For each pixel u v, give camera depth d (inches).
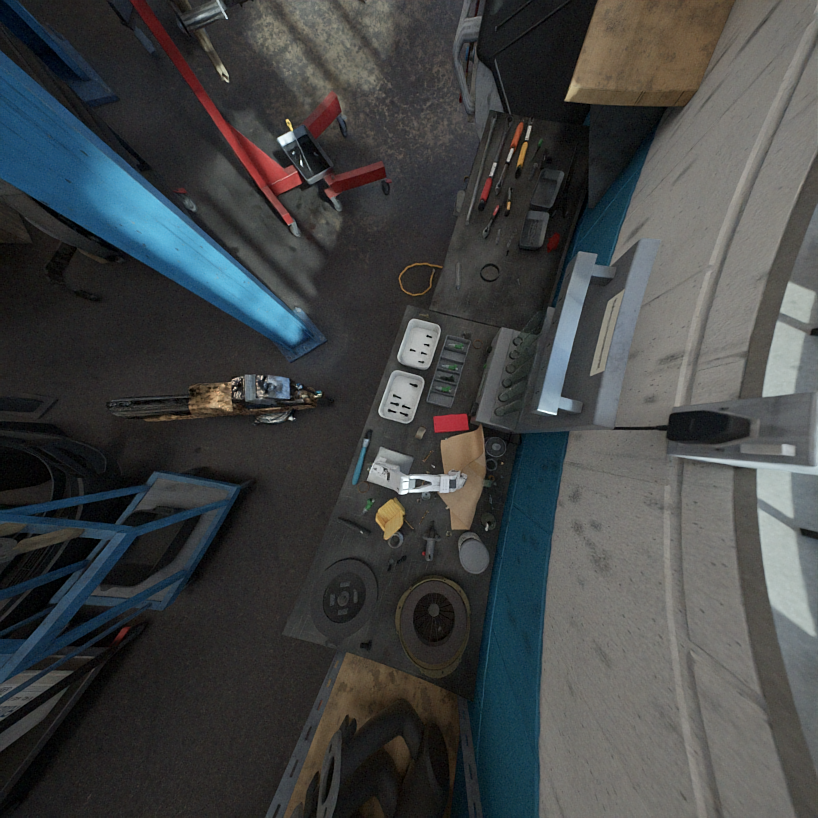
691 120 22.78
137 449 64.51
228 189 79.37
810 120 14.45
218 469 63.55
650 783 12.08
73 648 52.68
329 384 68.29
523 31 39.15
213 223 77.24
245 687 55.64
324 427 65.83
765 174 14.92
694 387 13.03
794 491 10.15
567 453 20.96
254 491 62.51
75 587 39.51
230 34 87.38
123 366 68.56
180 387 67.66
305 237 77.33
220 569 59.32
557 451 22.58
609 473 16.15
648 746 12.14
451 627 26.23
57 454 54.66
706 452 10.41
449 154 83.25
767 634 9.47
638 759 12.47
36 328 70.02
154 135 81.24
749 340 11.93
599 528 15.71
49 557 53.12
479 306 36.33
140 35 82.36
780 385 10.92
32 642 38.57
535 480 25.02
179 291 72.99
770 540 9.82
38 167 31.27
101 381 67.72
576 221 36.63
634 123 28.31
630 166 29.37
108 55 84.39
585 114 43.42
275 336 62.00
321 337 69.26
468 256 37.94
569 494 19.21
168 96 83.43
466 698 25.59
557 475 21.48
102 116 81.38
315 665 55.99
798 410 8.89
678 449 11.31
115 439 64.97
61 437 51.14
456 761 29.14
